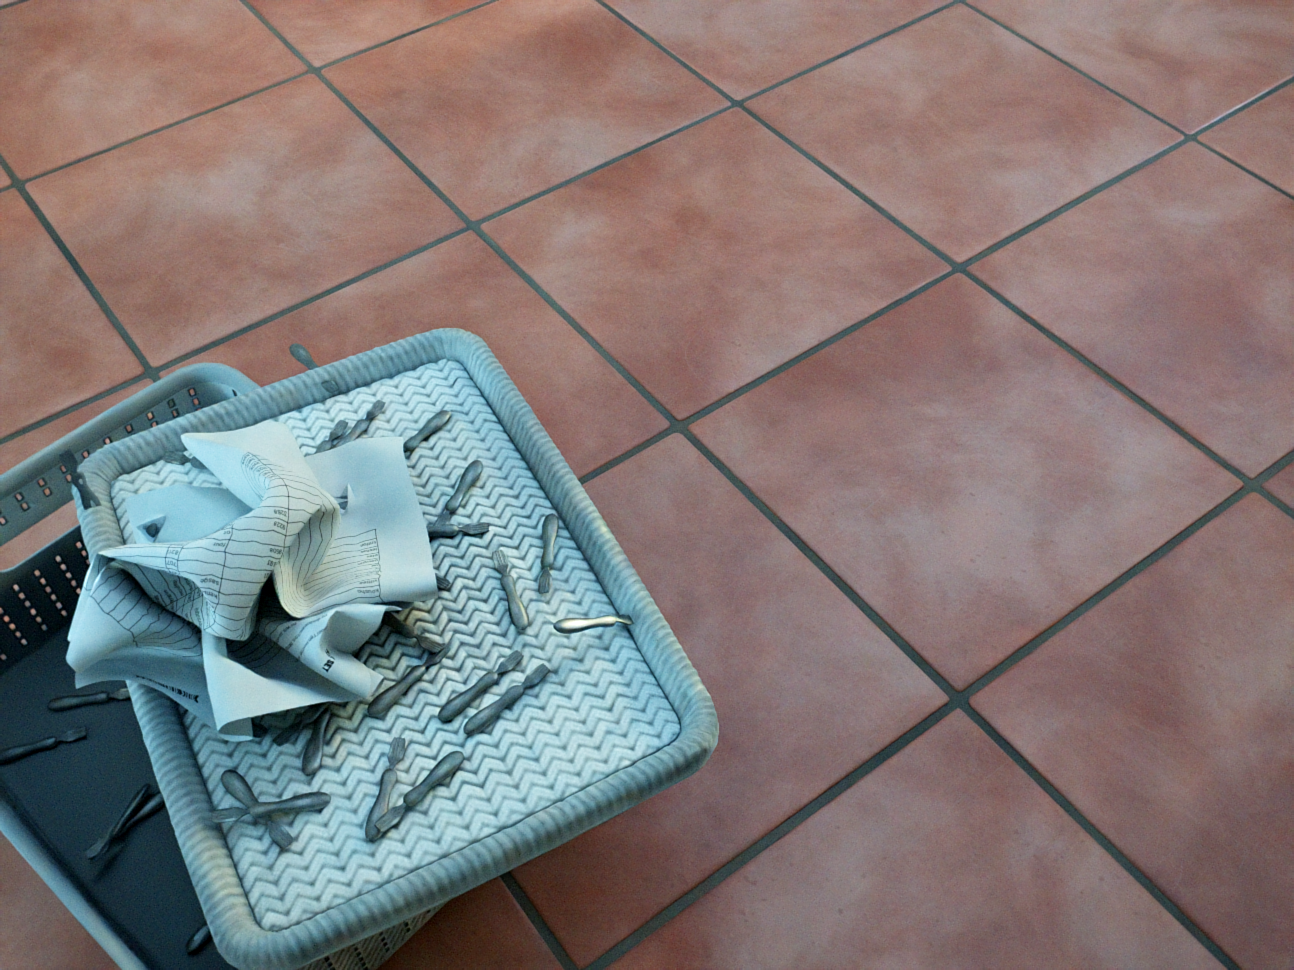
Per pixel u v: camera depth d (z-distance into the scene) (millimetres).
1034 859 830
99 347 1128
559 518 820
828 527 998
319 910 662
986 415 1068
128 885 822
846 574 970
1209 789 859
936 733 886
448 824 690
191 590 711
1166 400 1077
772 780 865
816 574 970
